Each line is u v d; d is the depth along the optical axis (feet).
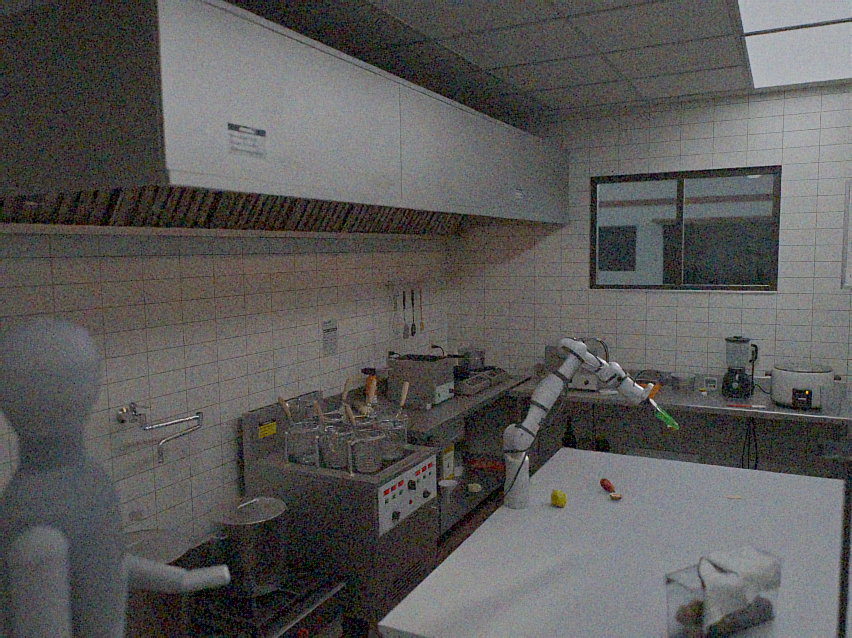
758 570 6.108
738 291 14.684
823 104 13.681
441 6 8.857
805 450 14.428
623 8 8.967
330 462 10.976
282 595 9.365
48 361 3.754
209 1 5.959
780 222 14.227
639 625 6.286
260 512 9.442
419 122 9.455
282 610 8.965
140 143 5.738
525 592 6.921
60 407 3.819
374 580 10.048
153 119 5.644
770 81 13.069
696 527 8.456
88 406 3.974
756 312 14.596
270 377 11.801
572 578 7.199
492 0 8.671
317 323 12.944
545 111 15.631
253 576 9.140
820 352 14.127
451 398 14.513
